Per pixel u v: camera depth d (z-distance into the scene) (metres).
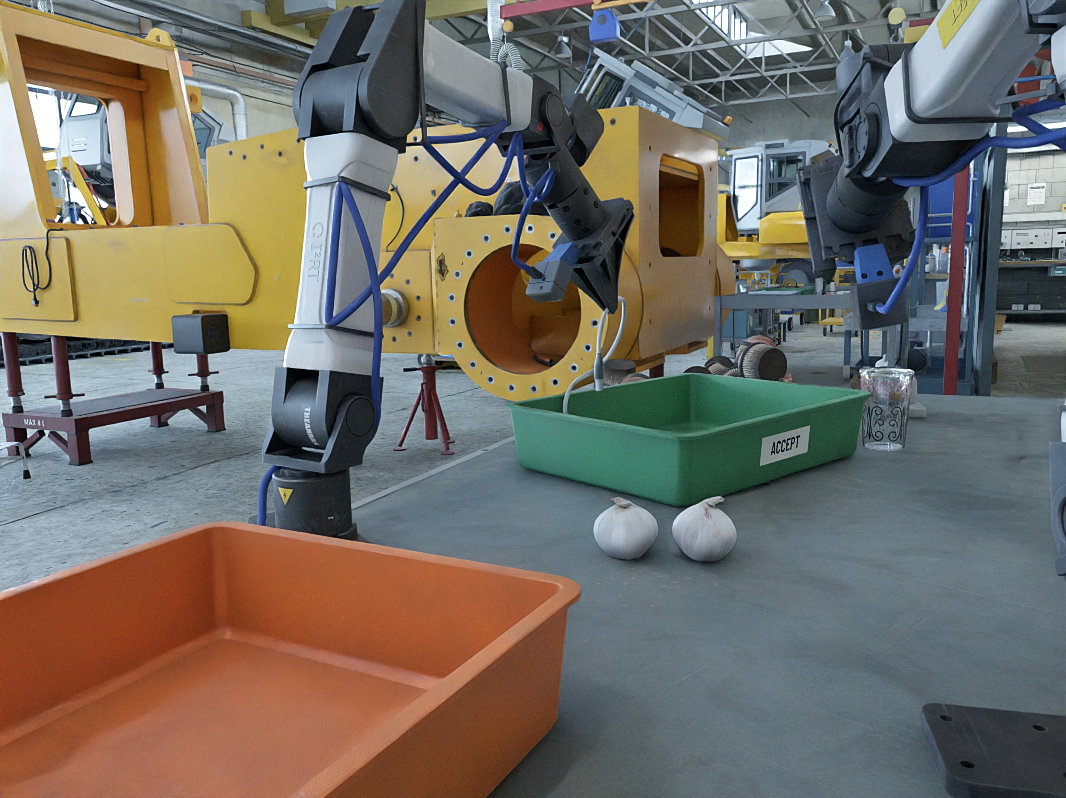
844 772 0.408
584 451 0.917
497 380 3.205
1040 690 0.480
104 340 11.515
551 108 0.915
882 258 0.785
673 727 0.448
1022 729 0.421
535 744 0.429
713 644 0.543
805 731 0.443
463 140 0.789
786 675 0.501
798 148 17.288
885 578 0.647
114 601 0.502
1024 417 1.253
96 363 10.467
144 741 0.440
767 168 17.592
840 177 0.736
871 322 0.786
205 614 0.557
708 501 0.688
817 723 0.450
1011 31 0.508
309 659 0.525
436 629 0.486
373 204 0.735
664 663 0.519
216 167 4.119
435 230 3.226
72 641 0.480
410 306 3.690
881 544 0.722
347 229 0.714
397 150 0.743
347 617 0.517
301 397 0.716
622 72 11.873
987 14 0.503
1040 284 12.950
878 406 1.052
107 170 12.177
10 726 0.450
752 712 0.462
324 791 0.275
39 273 4.741
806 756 0.421
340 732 0.442
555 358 3.805
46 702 0.467
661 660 0.523
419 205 3.667
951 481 0.915
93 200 11.798
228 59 22.273
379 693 0.481
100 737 0.446
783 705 0.468
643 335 3.376
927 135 0.605
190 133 5.704
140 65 5.811
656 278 3.491
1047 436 1.123
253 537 0.551
